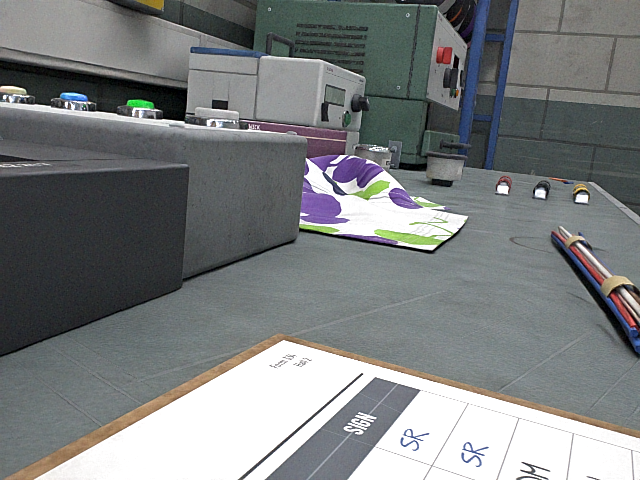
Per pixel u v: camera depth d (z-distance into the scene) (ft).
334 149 2.408
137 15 2.947
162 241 0.686
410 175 3.240
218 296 0.728
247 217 0.909
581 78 7.555
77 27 2.593
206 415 0.416
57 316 0.550
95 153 0.730
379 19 3.601
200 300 0.705
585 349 0.679
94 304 0.595
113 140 0.750
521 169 7.947
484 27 4.954
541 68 7.698
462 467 0.386
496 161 8.043
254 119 3.001
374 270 0.952
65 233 0.542
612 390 0.569
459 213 1.805
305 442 0.395
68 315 0.563
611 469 0.403
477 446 0.414
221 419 0.413
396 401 0.470
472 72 5.033
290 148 1.017
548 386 0.562
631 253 1.401
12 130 0.803
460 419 0.452
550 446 0.425
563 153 7.745
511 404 0.487
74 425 0.407
